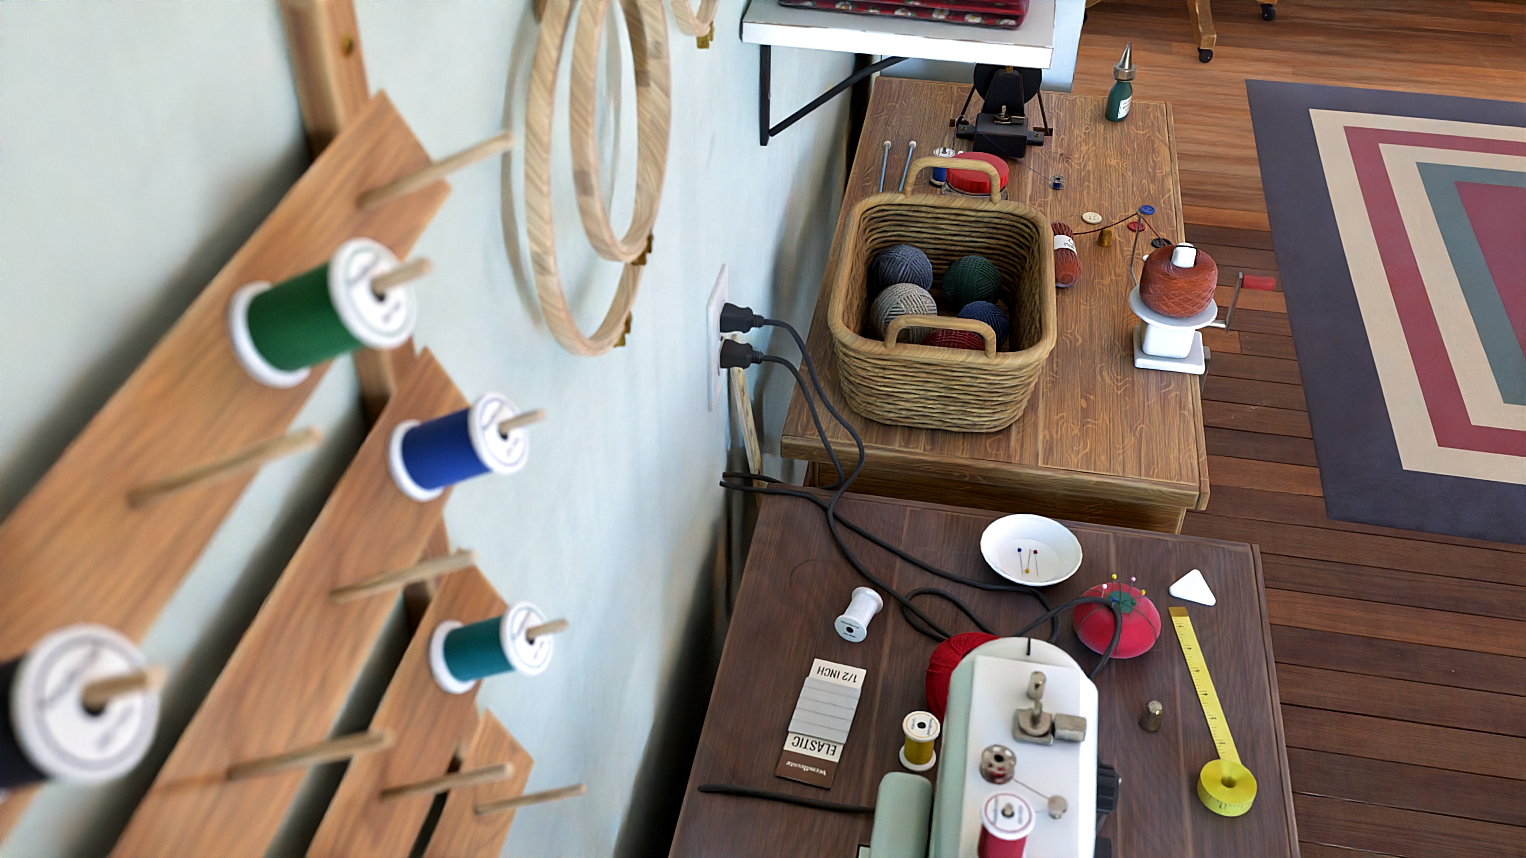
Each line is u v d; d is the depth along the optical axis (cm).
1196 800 111.1
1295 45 399.4
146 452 34.5
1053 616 125.3
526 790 81.2
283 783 41.9
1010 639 92.1
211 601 42.8
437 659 56.4
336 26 43.2
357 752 38.3
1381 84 380.9
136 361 37.4
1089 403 151.3
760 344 155.2
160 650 40.3
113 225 35.7
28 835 35.2
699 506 128.4
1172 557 132.0
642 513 103.9
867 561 131.1
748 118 129.3
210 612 42.9
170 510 34.6
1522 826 199.8
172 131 37.8
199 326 37.1
